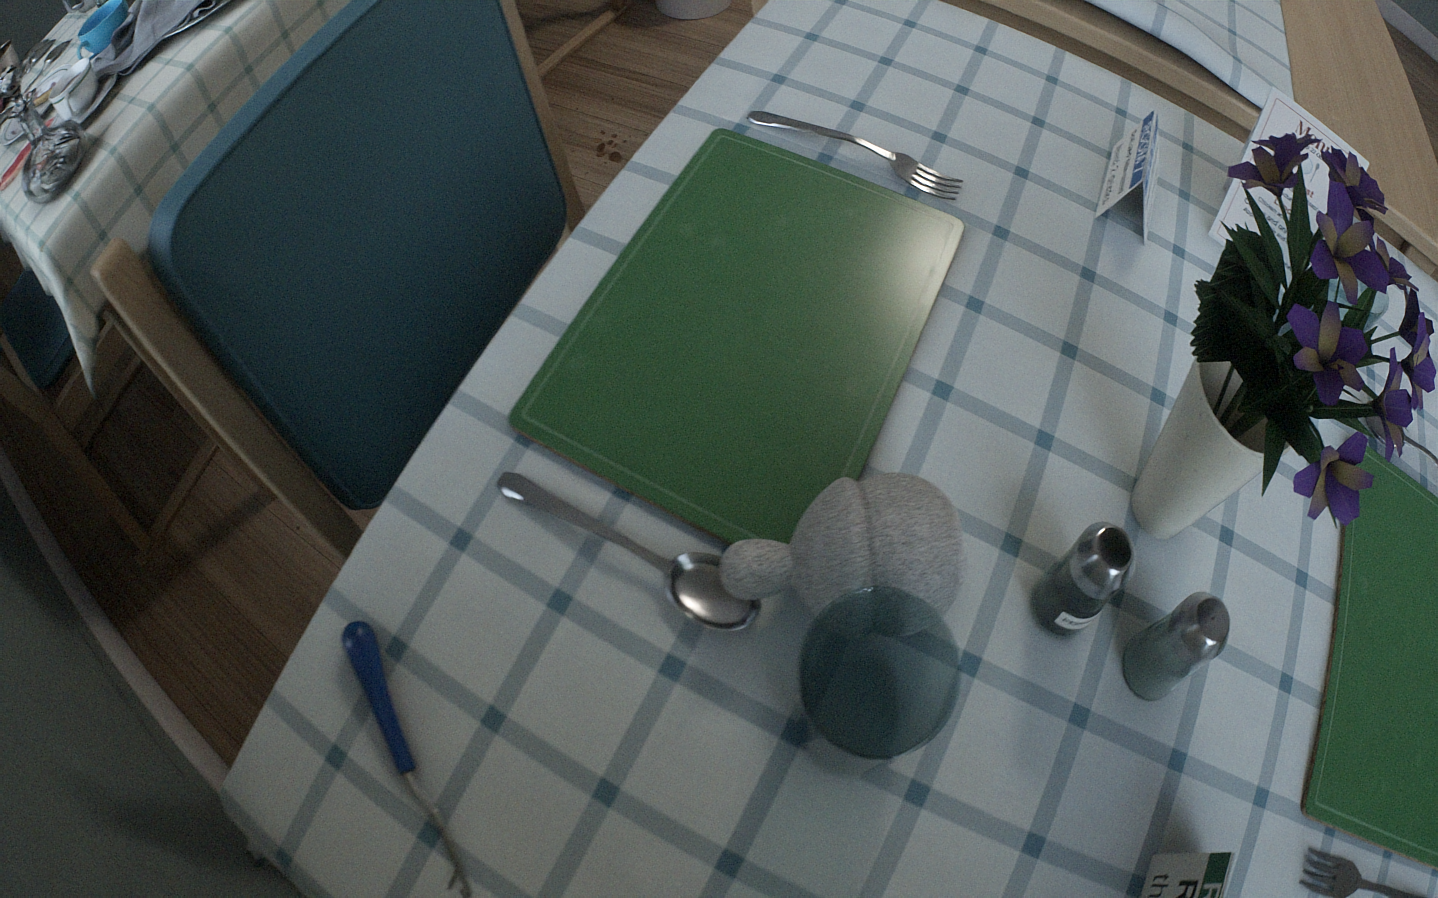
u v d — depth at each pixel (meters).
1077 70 0.680
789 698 0.425
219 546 1.281
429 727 0.418
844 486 0.403
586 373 0.516
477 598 0.454
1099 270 0.558
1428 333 0.251
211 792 0.937
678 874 0.382
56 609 0.966
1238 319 0.307
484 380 0.524
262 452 0.569
